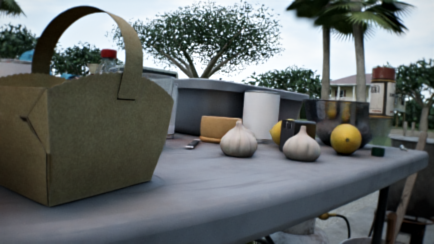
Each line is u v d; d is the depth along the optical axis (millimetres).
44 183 170
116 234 169
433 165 1347
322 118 676
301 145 438
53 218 159
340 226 2158
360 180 387
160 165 343
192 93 698
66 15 237
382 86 536
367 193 415
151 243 183
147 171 259
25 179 180
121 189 234
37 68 250
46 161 166
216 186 269
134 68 212
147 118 240
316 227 1246
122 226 173
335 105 648
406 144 1428
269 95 656
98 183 208
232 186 273
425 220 2153
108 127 202
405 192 1077
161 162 362
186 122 728
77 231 155
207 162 387
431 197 1351
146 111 238
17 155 181
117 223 173
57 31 250
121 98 209
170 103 268
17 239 134
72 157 179
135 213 186
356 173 386
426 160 679
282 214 272
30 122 170
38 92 163
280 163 416
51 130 162
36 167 172
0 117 186
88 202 194
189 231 202
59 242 147
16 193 190
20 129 175
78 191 192
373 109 549
